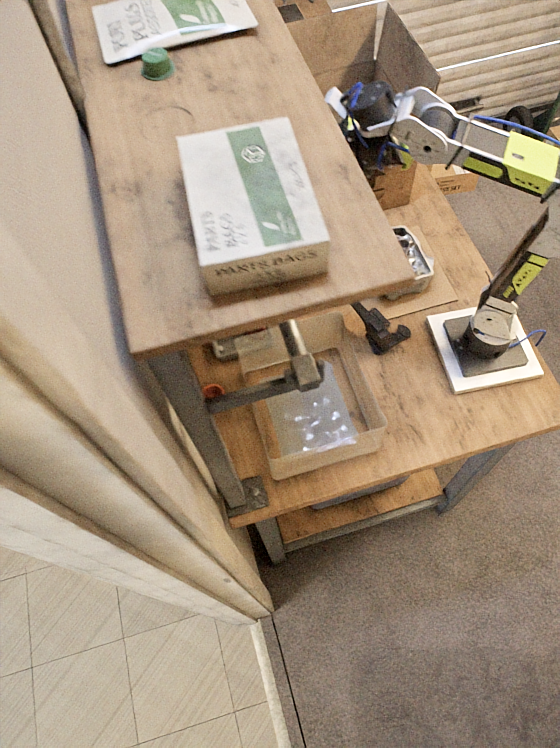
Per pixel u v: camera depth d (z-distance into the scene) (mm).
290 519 1751
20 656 1765
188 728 1649
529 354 1156
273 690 1683
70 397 285
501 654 1699
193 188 508
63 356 285
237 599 1182
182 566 712
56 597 1845
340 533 1740
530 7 2346
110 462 369
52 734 1660
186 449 799
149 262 526
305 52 1277
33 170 385
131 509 452
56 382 269
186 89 648
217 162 522
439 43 2372
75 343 314
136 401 522
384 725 1628
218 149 531
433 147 762
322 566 1848
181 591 808
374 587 1808
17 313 236
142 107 636
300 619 1774
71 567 580
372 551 1862
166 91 648
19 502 341
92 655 1756
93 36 709
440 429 1105
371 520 1754
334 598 1799
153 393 639
